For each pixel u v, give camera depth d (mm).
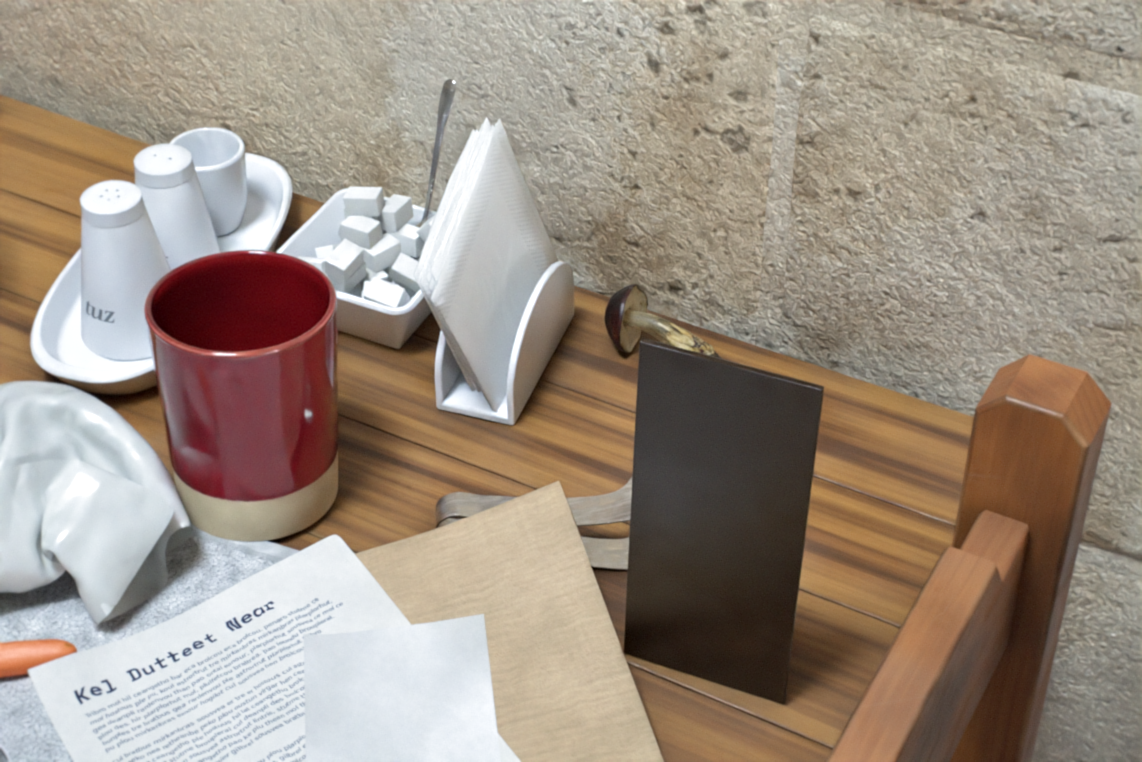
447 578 867
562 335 1020
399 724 811
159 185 1007
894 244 963
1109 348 938
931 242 952
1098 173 886
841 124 938
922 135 919
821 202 970
